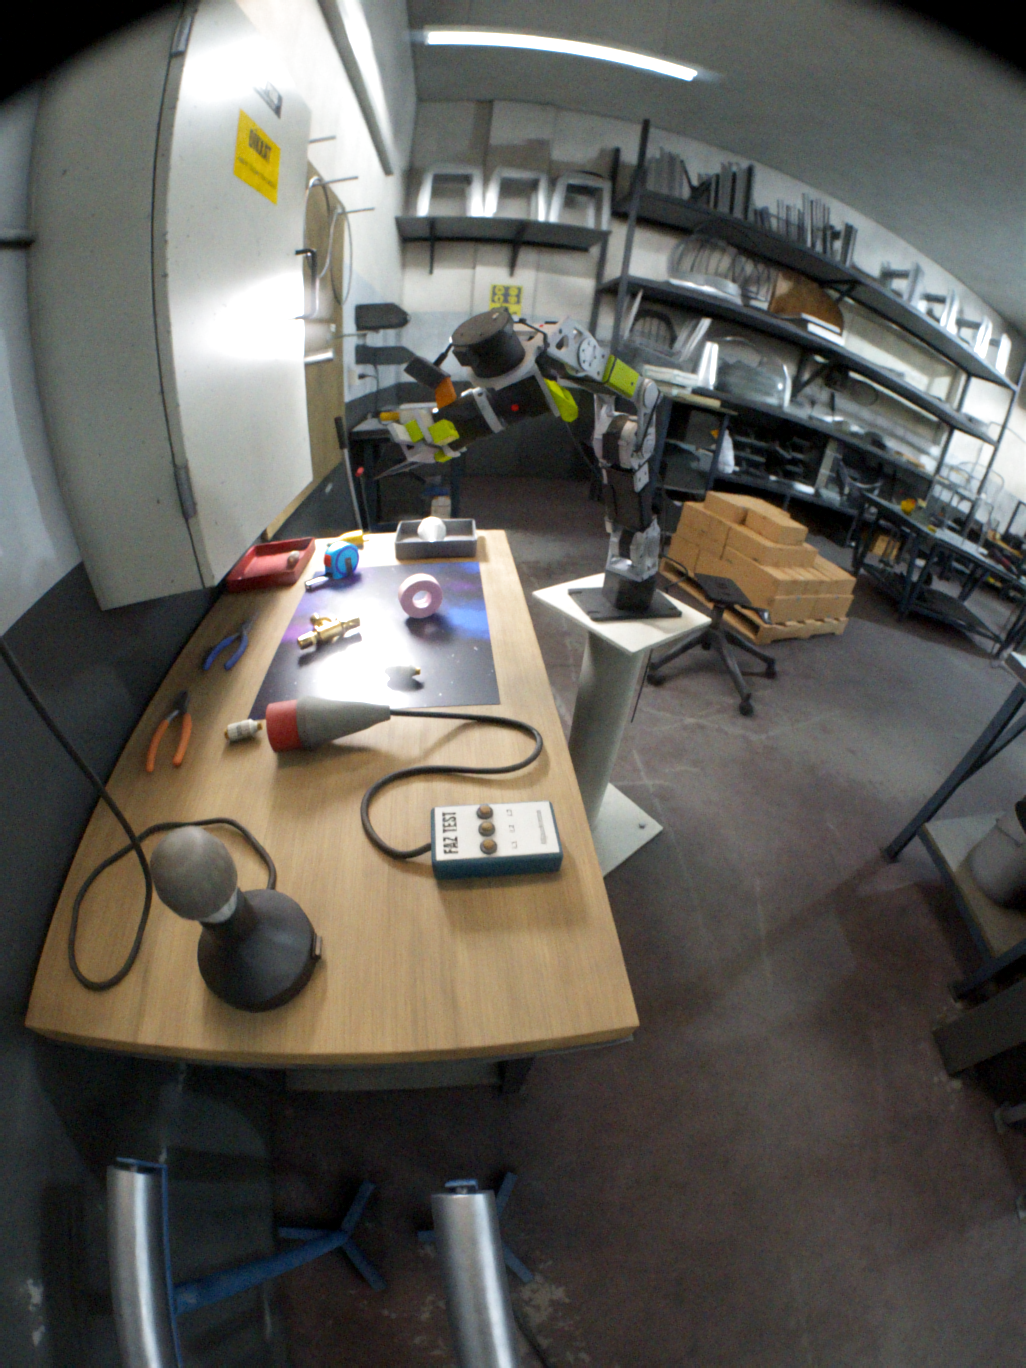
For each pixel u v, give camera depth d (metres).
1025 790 1.931
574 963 0.410
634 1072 1.030
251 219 0.260
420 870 0.456
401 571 0.870
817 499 3.926
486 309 2.889
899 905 1.382
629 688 1.056
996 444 3.097
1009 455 3.762
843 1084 1.006
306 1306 0.602
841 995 1.172
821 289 2.423
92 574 0.418
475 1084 0.816
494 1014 0.375
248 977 0.334
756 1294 0.674
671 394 2.764
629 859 1.421
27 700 0.341
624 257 2.157
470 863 0.434
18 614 0.307
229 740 0.543
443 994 0.382
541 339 0.350
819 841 1.533
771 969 1.220
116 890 0.394
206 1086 0.646
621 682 1.029
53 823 0.390
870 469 4.257
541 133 1.424
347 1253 0.684
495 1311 0.234
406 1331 0.604
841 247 1.835
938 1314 0.532
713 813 1.568
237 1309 0.453
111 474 0.338
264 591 0.806
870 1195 0.804
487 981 0.393
